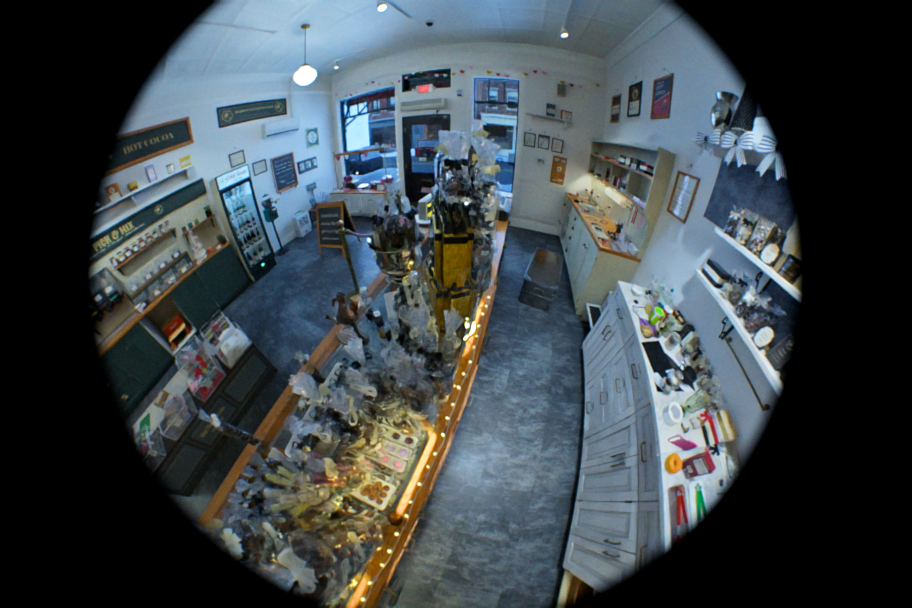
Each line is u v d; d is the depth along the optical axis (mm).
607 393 1040
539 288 2207
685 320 768
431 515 746
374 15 1145
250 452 343
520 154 3267
